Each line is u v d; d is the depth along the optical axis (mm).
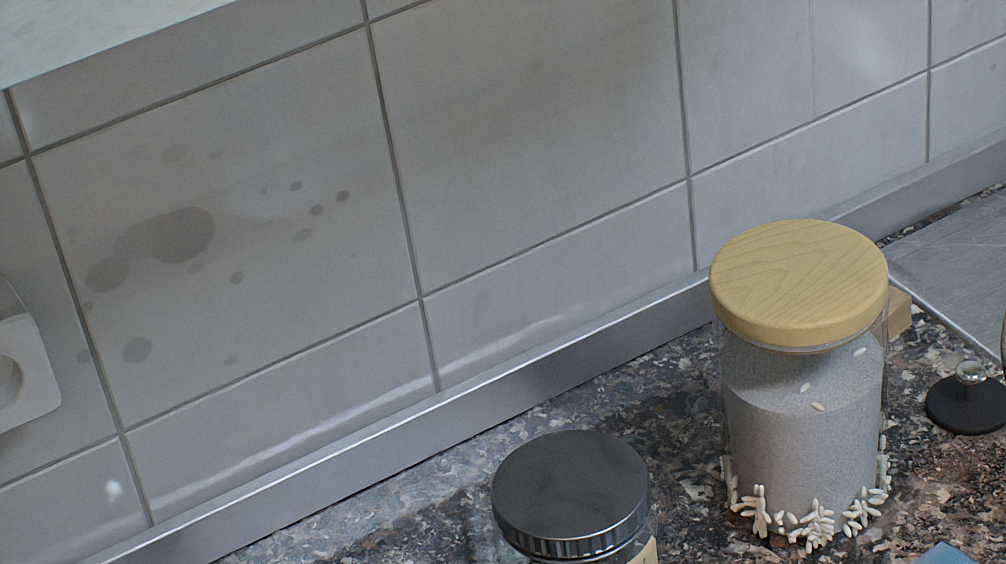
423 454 1267
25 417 1057
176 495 1199
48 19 623
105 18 633
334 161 1134
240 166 1102
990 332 1302
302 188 1132
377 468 1252
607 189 1258
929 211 1409
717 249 1339
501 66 1162
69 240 1068
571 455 1105
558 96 1197
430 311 1231
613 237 1282
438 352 1253
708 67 1250
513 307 1267
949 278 1352
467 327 1255
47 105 1020
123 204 1074
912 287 1346
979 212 1405
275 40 1072
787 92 1298
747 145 1304
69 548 1177
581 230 1264
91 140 1044
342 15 1086
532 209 1233
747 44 1257
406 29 1114
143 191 1077
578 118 1214
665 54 1225
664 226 1302
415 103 1143
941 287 1345
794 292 1081
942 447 1225
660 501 1216
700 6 1220
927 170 1391
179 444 1180
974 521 1172
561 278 1276
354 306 1197
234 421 1193
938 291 1342
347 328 1203
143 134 1059
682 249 1322
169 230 1099
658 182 1278
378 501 1246
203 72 1059
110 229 1078
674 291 1316
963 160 1400
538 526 1063
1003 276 1347
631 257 1300
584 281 1289
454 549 1204
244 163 1102
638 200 1280
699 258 1335
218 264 1128
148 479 1181
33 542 1160
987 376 1263
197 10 649
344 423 1241
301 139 1114
